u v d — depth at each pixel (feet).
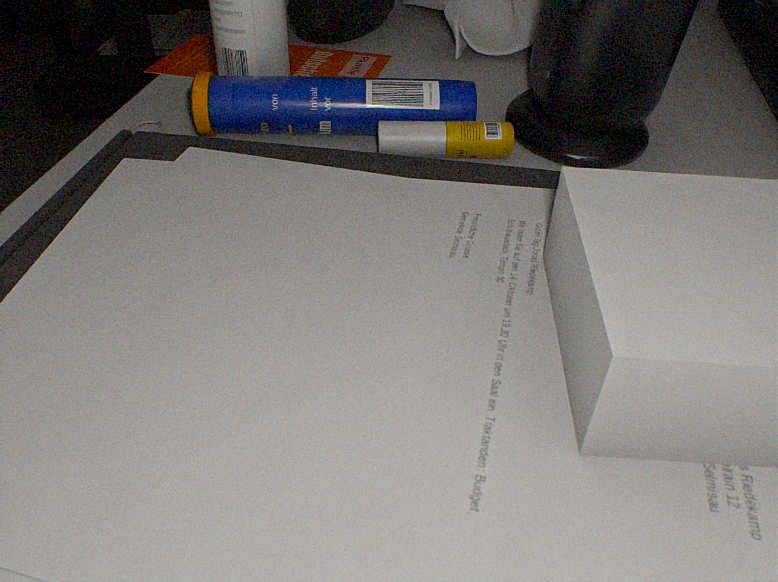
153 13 4.447
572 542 0.544
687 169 1.112
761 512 0.567
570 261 0.697
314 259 0.837
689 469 0.601
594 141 1.091
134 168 1.010
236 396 0.659
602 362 0.558
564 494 0.579
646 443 0.594
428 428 0.633
